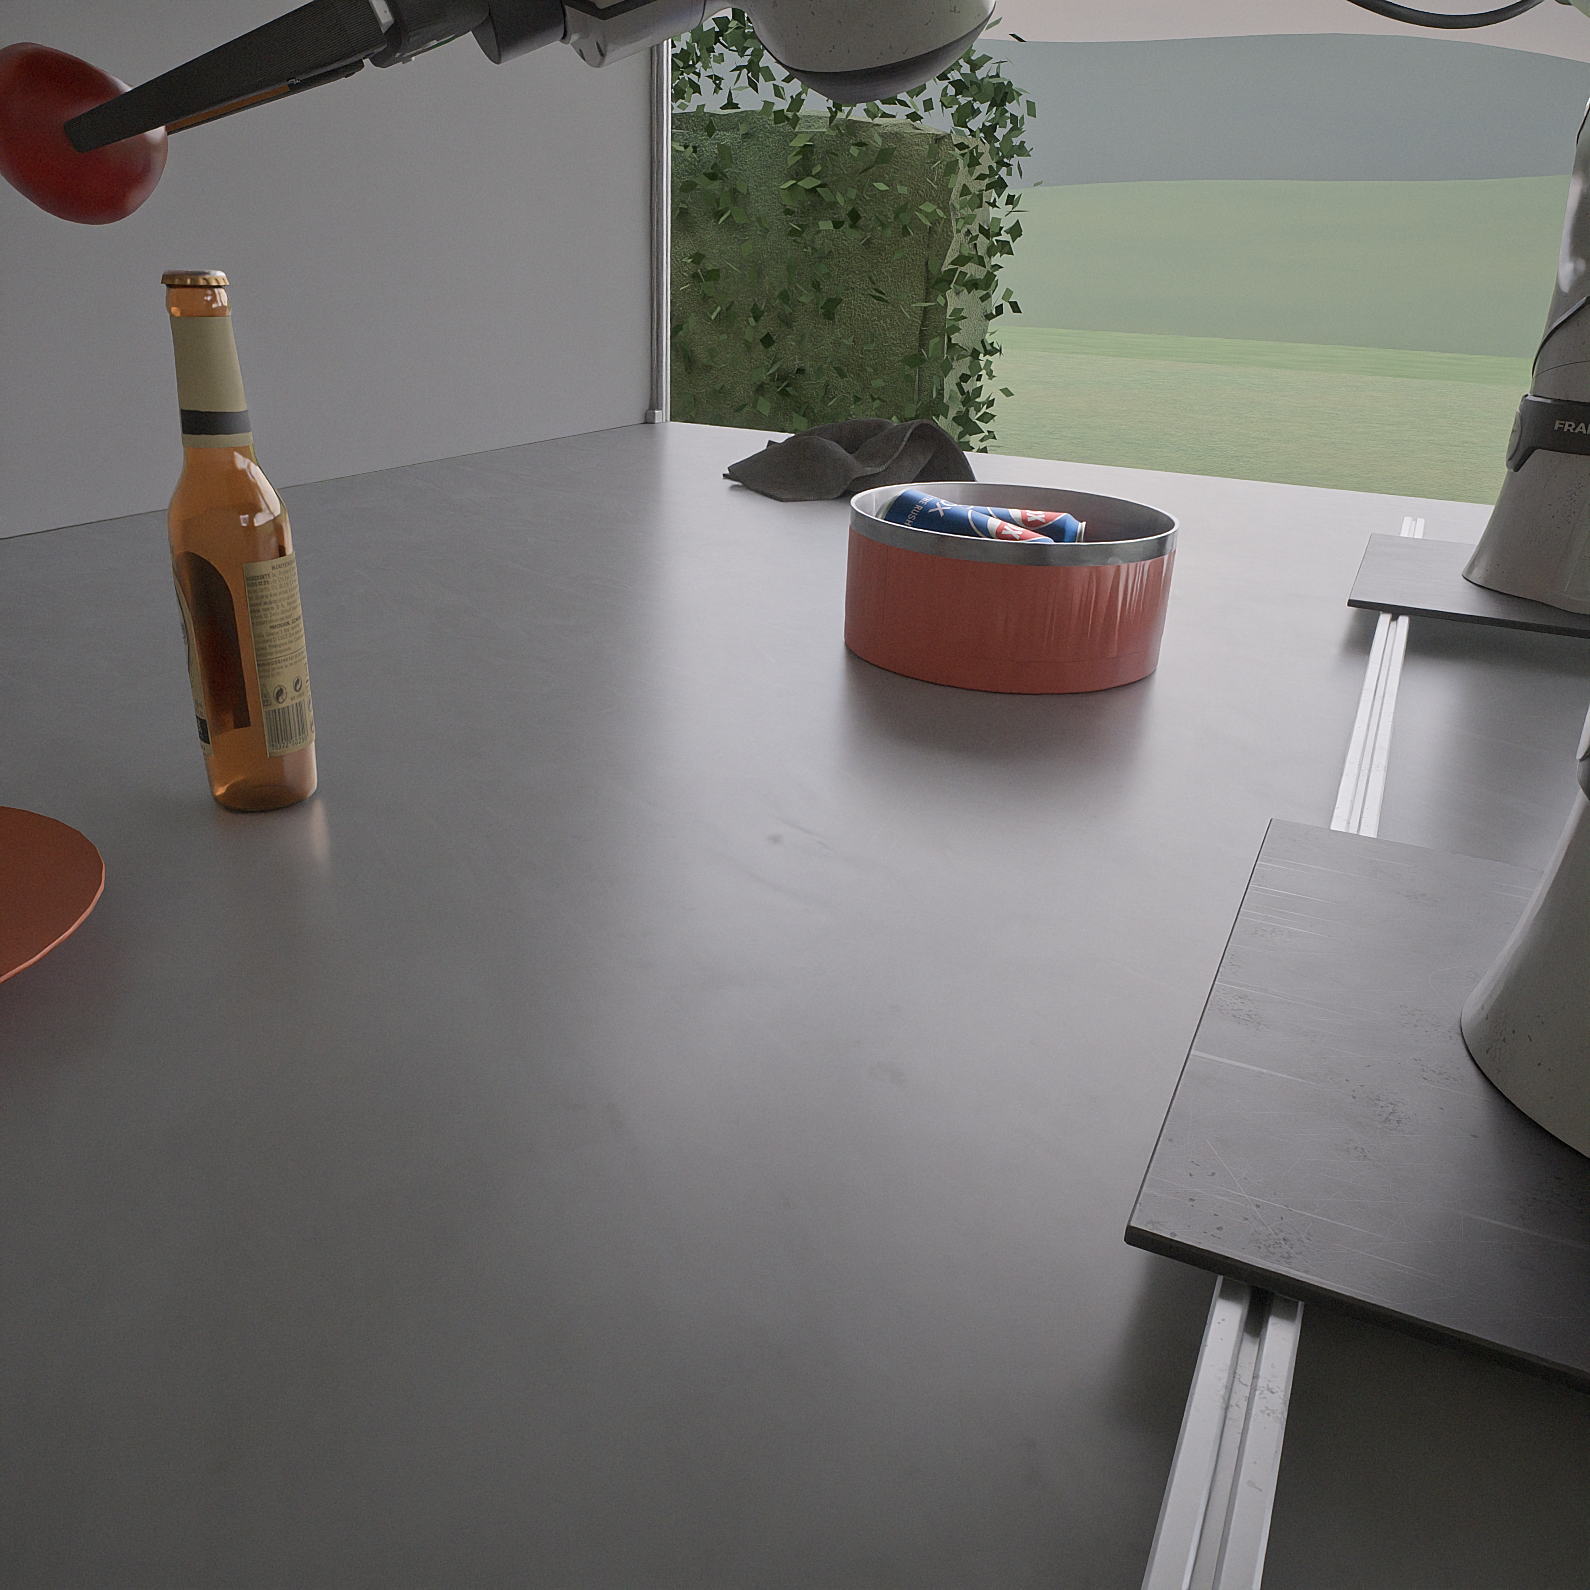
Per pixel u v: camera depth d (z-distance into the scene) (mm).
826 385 6590
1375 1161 353
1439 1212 335
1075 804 646
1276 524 1371
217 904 517
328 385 1376
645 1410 301
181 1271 335
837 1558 269
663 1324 325
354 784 635
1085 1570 268
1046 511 958
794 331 6600
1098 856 590
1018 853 590
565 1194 368
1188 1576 247
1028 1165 388
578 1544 269
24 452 1091
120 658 803
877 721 748
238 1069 417
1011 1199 373
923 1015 462
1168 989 485
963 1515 279
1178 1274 348
